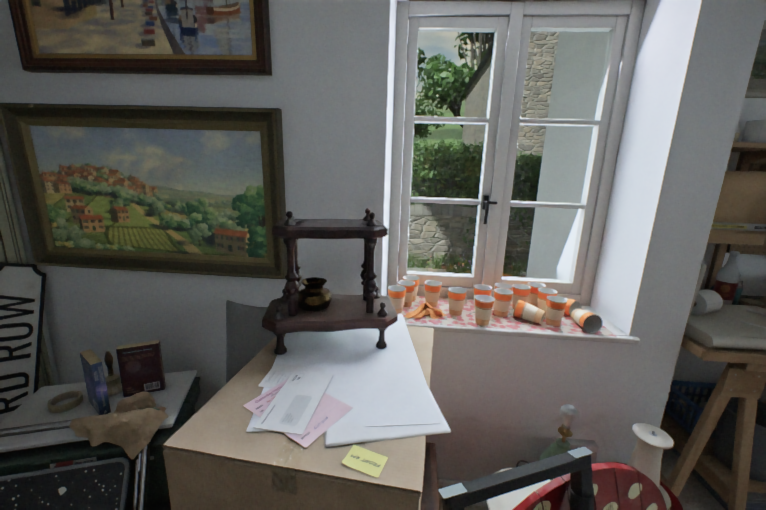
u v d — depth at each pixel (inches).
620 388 54.63
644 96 51.65
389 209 62.88
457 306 56.90
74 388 51.35
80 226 55.10
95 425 41.14
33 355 55.91
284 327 38.24
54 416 45.58
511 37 54.91
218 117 48.43
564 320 57.14
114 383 50.56
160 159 51.27
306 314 40.75
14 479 39.09
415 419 30.21
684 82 44.17
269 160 49.48
